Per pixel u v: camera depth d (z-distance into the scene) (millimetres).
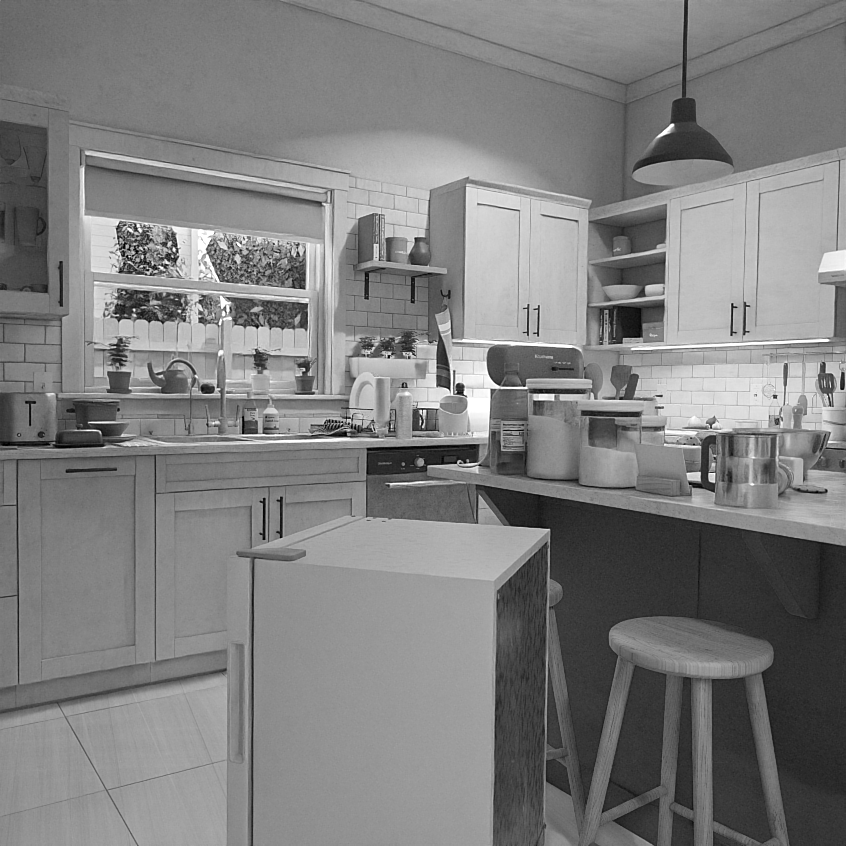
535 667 1524
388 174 4207
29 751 2513
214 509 3136
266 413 3752
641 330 5044
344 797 1281
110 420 3303
